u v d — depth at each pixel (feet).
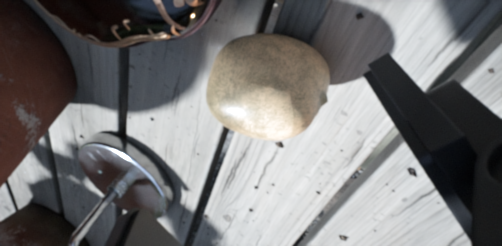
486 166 0.181
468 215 0.216
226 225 1.024
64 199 1.432
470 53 2.148
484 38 2.075
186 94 0.770
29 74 0.773
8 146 0.749
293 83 0.480
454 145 0.192
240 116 0.495
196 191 0.987
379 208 0.722
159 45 0.719
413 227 0.713
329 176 0.730
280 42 0.515
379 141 0.627
